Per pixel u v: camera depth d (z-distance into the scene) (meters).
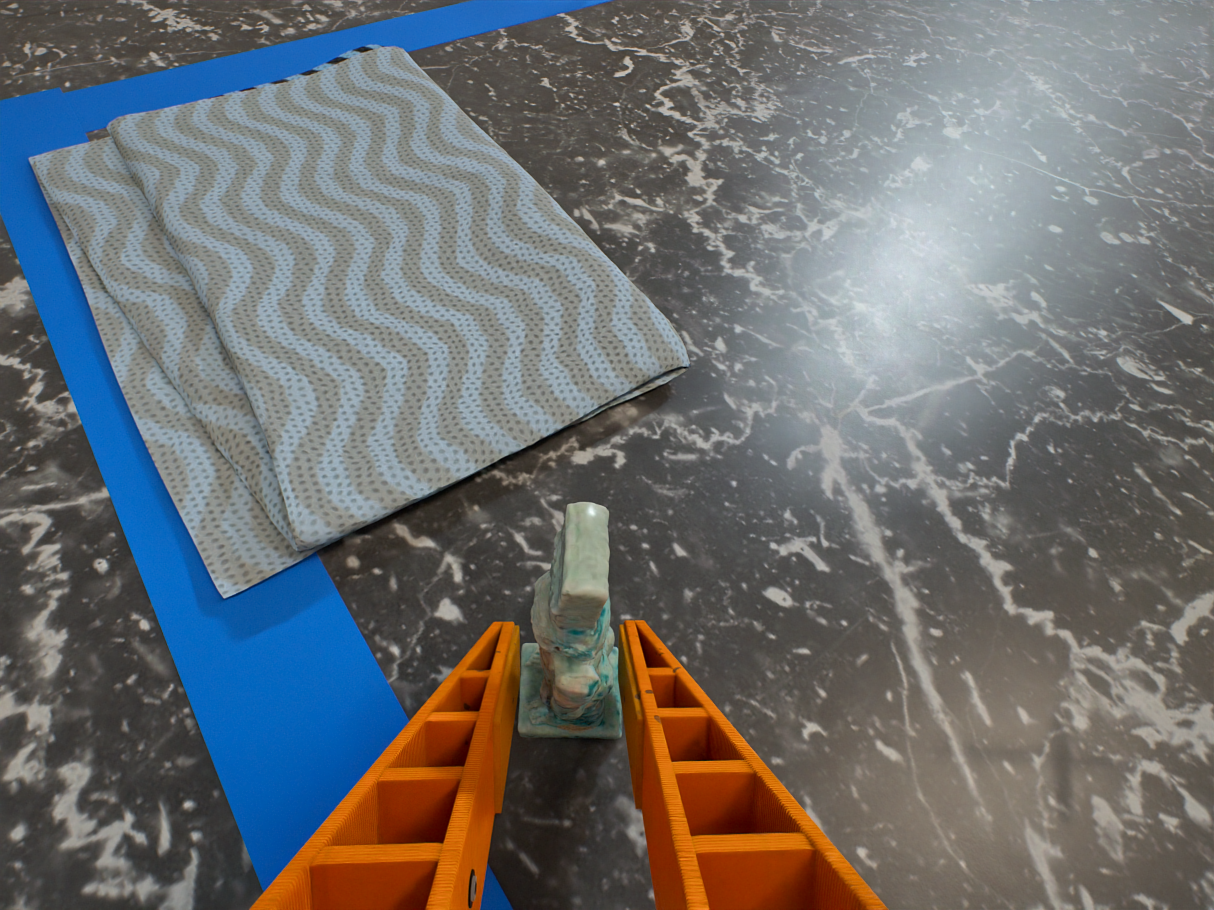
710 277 0.211
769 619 0.145
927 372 0.192
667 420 0.176
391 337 0.175
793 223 0.230
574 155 0.247
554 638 0.087
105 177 0.214
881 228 0.232
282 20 0.295
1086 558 0.159
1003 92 0.298
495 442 0.155
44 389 0.169
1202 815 0.127
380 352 0.172
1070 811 0.126
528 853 0.117
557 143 0.251
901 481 0.169
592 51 0.296
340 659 0.134
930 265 0.221
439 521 0.154
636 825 0.120
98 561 0.143
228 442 0.157
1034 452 0.177
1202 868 0.122
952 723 0.134
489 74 0.278
